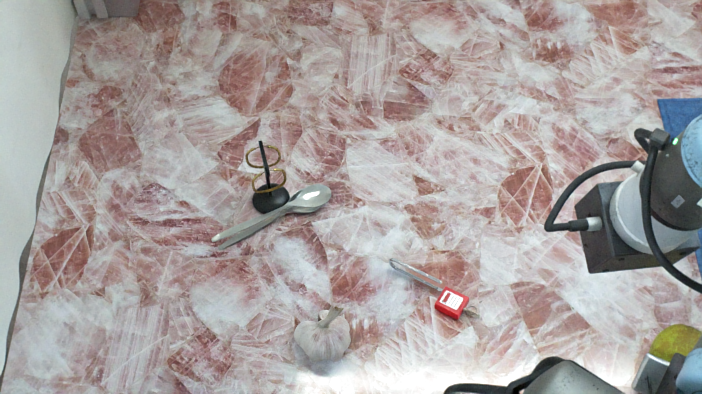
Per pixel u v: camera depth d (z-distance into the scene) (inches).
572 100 46.91
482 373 38.81
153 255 42.46
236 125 46.59
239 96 47.65
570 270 41.44
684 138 24.89
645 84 47.37
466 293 40.94
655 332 39.64
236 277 41.70
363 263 41.93
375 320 40.32
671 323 39.85
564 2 50.79
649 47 48.78
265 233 42.96
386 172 44.72
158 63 49.07
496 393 22.91
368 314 40.49
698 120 24.87
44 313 40.93
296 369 39.13
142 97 47.78
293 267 41.91
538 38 49.35
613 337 39.56
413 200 43.77
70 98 47.88
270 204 43.39
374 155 45.31
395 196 43.92
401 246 42.38
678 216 26.47
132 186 44.66
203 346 39.84
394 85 47.78
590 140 45.47
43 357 39.74
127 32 50.41
